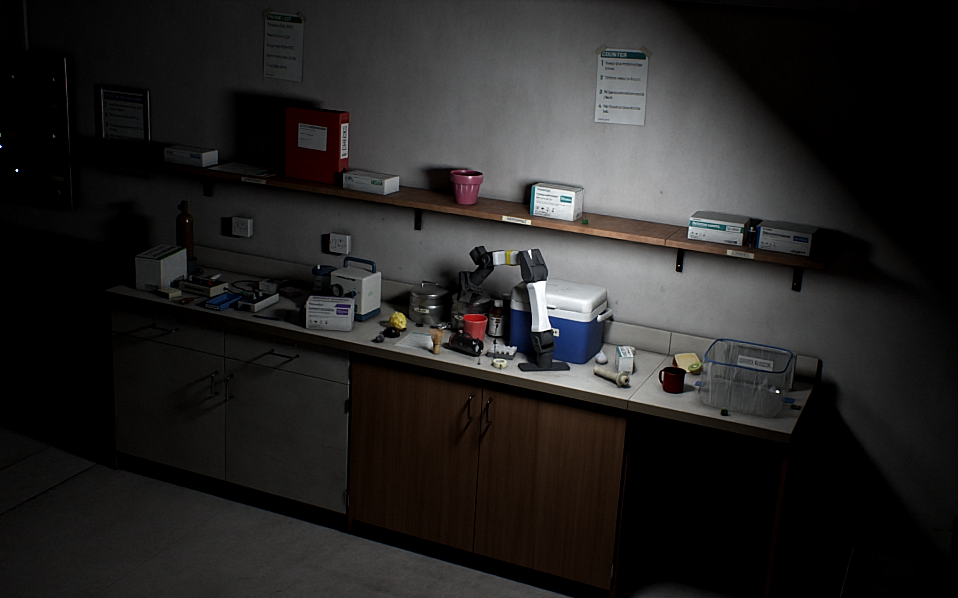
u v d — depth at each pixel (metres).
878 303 4.338
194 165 5.234
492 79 4.776
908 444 4.416
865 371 4.419
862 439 4.486
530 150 4.780
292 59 5.153
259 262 5.473
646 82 4.505
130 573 4.533
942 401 4.325
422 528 4.749
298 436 4.906
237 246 5.531
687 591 4.636
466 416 4.531
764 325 4.541
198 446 5.158
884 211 4.250
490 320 4.796
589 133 4.655
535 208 4.612
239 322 4.868
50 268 6.079
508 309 4.877
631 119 4.565
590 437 4.324
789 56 4.260
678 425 4.768
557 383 4.325
